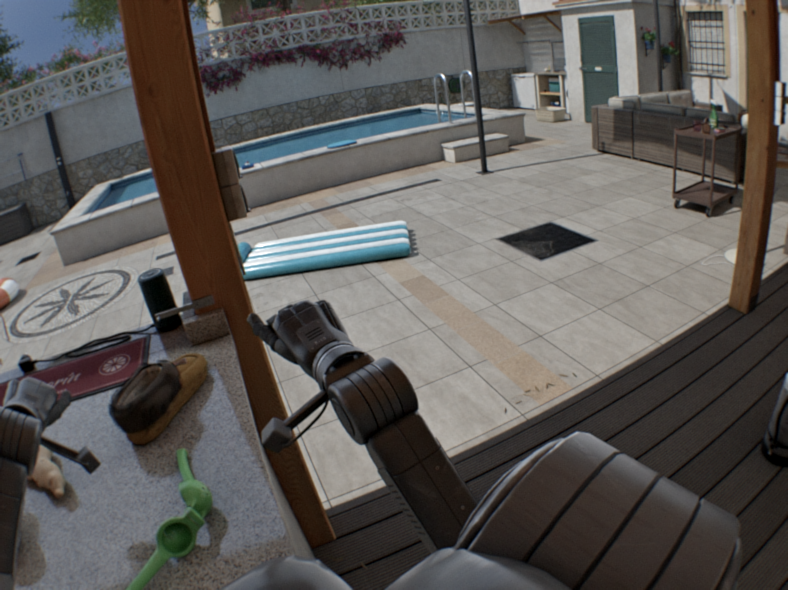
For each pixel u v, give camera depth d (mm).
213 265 1085
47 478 636
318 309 584
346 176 6348
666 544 128
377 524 1617
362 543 1545
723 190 4013
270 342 580
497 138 6709
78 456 471
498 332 2679
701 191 4045
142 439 765
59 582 486
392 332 2828
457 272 3445
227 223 1075
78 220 5035
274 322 574
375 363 477
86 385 960
